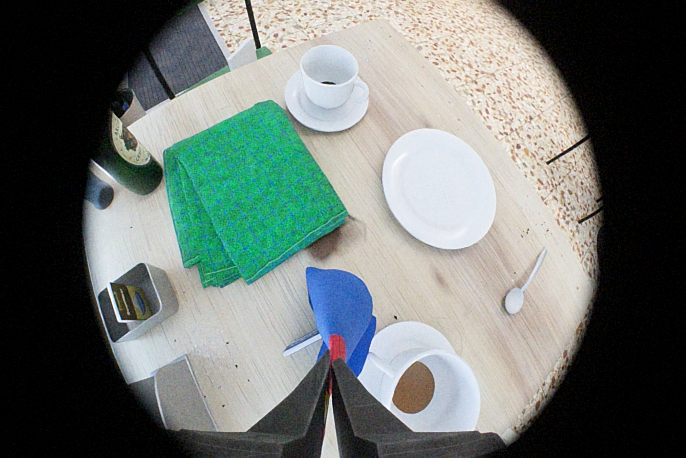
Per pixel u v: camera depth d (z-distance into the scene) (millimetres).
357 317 161
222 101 361
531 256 344
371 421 61
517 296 319
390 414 64
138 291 254
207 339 264
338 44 428
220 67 1302
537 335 308
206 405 239
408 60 436
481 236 324
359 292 197
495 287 322
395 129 381
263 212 283
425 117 396
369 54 428
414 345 281
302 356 271
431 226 325
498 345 299
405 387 256
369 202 338
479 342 298
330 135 363
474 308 310
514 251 342
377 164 358
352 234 321
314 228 288
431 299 308
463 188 354
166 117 343
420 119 394
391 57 433
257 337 272
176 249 289
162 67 1269
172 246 289
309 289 233
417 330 280
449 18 1737
